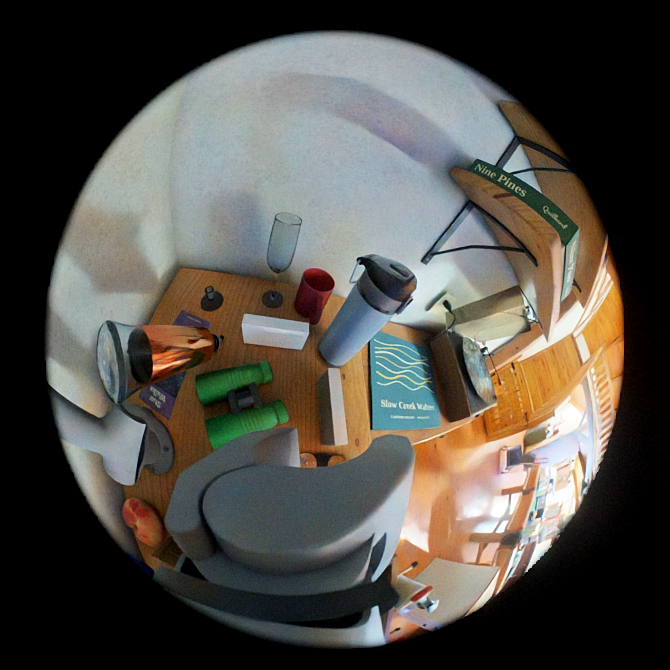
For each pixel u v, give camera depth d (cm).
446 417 53.4
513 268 36.4
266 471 5.0
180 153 10.7
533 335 71.6
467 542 65.5
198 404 24.0
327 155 21.2
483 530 75.4
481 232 31.8
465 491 106.9
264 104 9.3
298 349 38.6
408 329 68.2
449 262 43.0
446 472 113.4
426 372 59.0
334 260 43.7
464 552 55.6
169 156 9.4
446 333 60.2
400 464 5.4
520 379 131.7
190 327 18.7
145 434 11.4
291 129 15.6
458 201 26.3
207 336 21.9
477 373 52.7
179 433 19.5
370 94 8.9
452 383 53.9
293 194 27.9
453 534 74.0
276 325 31.3
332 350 34.4
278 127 14.7
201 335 20.2
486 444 155.1
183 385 24.0
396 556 12.3
